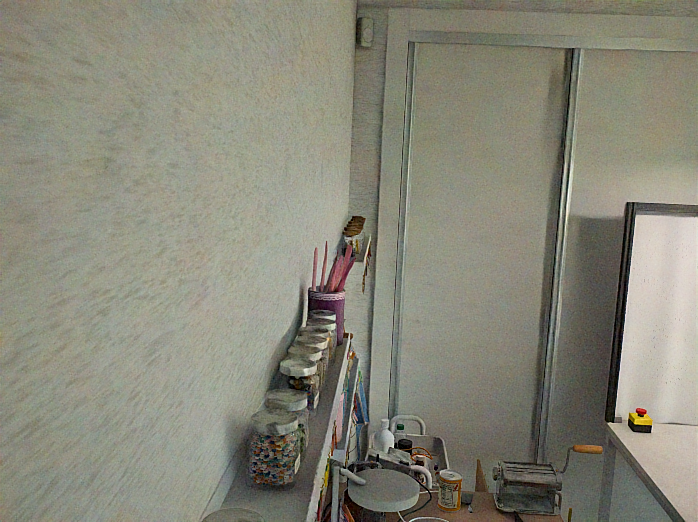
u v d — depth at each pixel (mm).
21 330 325
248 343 880
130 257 458
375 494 1374
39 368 344
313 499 789
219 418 740
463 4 2766
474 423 3074
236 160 758
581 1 2739
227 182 721
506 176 2912
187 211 583
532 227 2936
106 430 433
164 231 525
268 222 981
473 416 3070
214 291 690
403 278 2997
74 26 362
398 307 3022
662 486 2231
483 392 3052
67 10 353
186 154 572
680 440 2617
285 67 1061
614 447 2764
